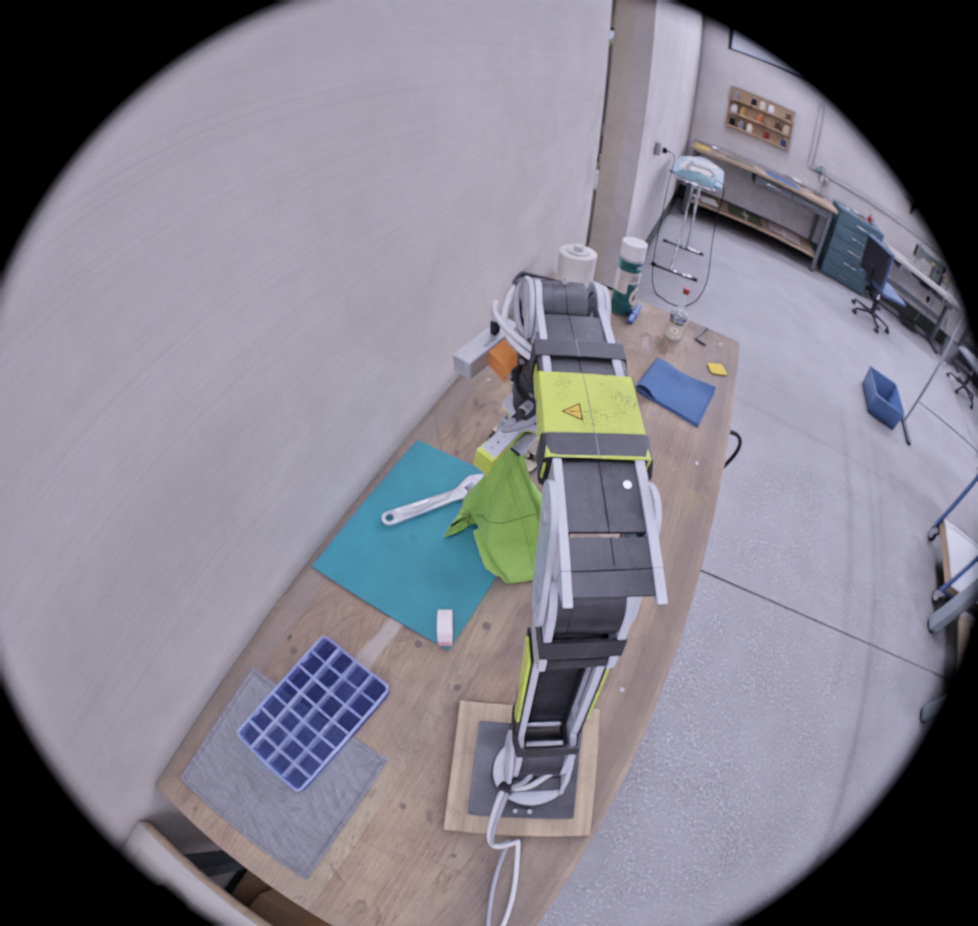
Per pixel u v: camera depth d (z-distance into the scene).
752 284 3.224
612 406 0.318
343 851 0.475
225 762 0.536
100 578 0.358
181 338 0.372
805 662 1.424
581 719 0.400
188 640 0.523
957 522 1.795
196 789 0.497
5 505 0.227
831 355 2.708
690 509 0.834
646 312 1.231
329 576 0.741
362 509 0.820
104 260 0.251
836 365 2.636
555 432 0.302
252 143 0.321
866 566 1.665
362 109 0.414
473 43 0.485
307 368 0.575
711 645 1.508
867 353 2.829
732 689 1.396
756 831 1.034
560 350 0.347
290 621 0.692
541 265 1.227
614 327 1.173
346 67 0.348
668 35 1.457
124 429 0.346
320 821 0.500
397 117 0.471
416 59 0.423
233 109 0.275
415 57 0.419
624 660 0.666
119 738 0.407
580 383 0.329
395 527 0.800
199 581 0.518
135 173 0.230
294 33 0.259
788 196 3.260
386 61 0.387
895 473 2.031
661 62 1.542
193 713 0.563
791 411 2.279
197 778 0.510
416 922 0.407
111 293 0.274
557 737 0.451
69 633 0.321
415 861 0.475
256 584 0.641
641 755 1.281
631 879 0.997
